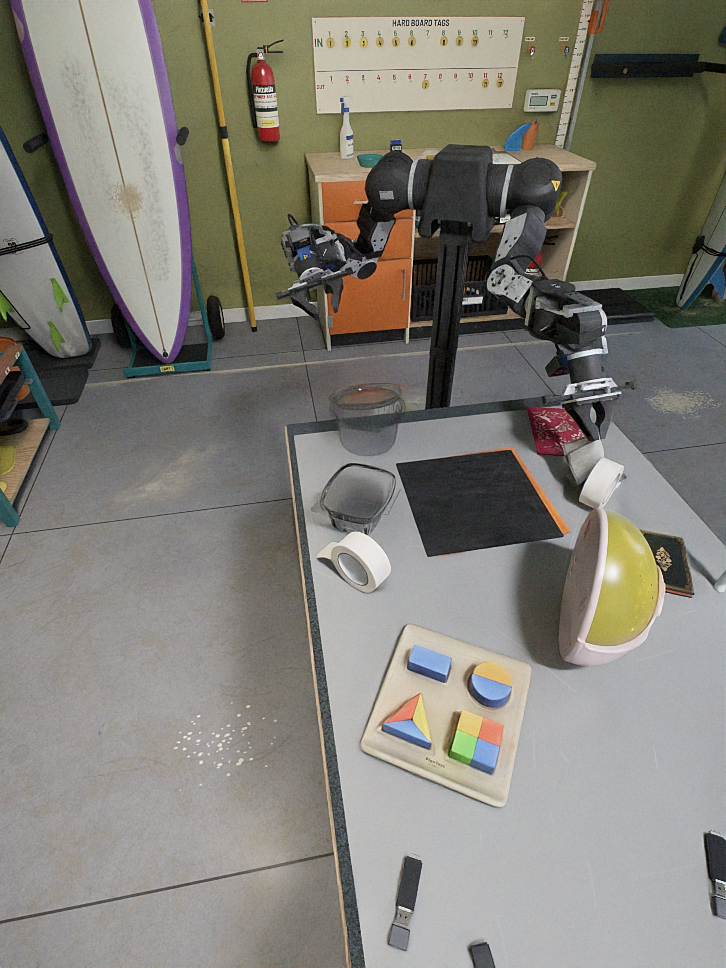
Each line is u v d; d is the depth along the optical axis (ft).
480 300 9.769
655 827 1.823
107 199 7.699
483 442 3.462
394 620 2.457
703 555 2.737
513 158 8.523
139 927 3.628
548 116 9.280
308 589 2.594
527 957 1.571
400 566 2.696
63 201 8.817
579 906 1.662
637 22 8.567
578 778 1.944
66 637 5.342
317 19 7.807
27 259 8.150
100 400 8.609
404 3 7.896
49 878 3.837
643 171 10.218
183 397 8.659
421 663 2.147
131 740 4.581
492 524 2.901
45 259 8.183
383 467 3.278
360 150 9.119
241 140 8.704
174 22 7.573
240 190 9.198
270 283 10.388
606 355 9.641
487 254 10.689
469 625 2.435
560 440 3.467
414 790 1.919
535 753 2.012
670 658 2.303
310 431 3.564
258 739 4.586
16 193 7.460
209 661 5.141
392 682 2.180
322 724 2.104
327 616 2.476
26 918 3.661
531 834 1.812
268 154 8.910
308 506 3.024
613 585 1.899
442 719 2.072
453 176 3.429
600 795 1.901
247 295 9.931
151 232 8.048
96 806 4.195
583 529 2.377
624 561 1.924
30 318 8.907
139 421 8.159
